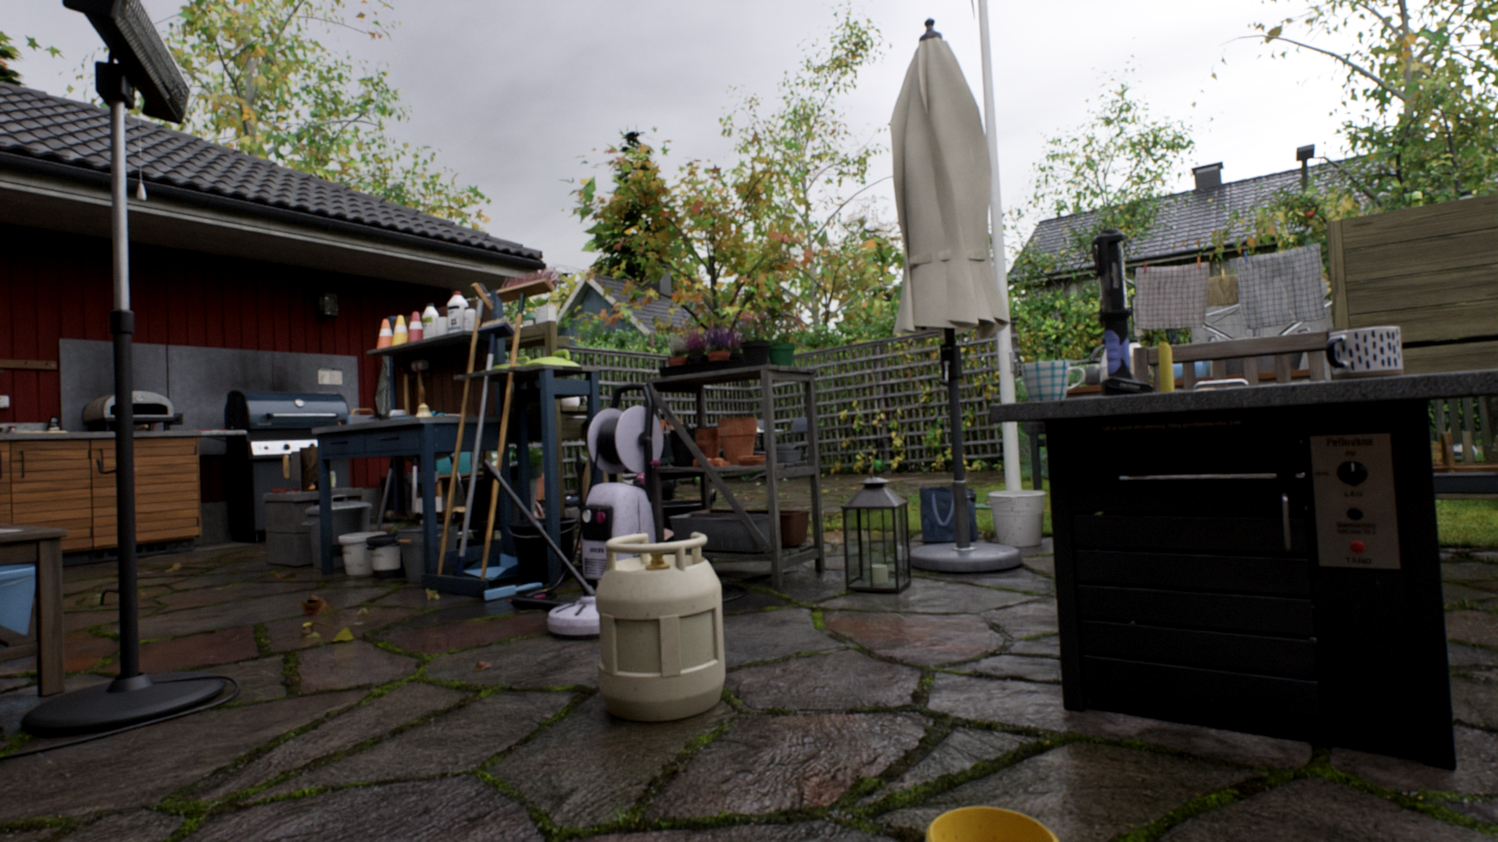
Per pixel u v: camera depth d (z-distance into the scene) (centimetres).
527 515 275.6
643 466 336.0
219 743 167.7
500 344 391.8
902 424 1158.5
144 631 289.1
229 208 556.9
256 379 657.9
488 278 779.5
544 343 415.1
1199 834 110.3
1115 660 156.0
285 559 455.5
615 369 1026.8
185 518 558.1
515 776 142.3
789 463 330.7
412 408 438.8
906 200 340.8
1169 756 136.4
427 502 353.3
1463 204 277.9
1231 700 144.3
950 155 333.7
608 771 142.6
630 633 167.4
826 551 400.1
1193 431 147.8
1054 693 171.3
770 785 133.6
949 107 336.9
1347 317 297.5
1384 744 136.7
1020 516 381.0
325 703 191.5
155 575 444.9
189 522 558.7
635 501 325.4
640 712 166.3
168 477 549.9
